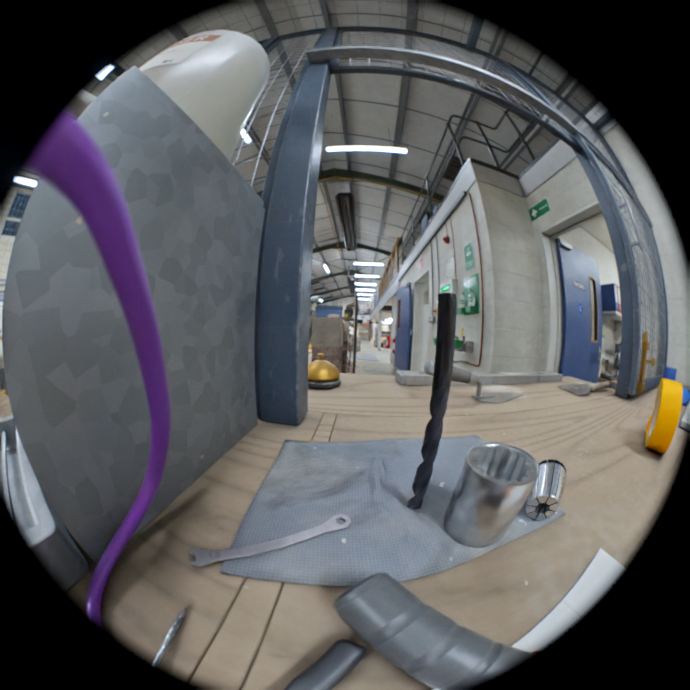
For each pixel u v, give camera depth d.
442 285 2.173
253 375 0.222
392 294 6.480
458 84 0.144
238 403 0.190
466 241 1.597
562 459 0.106
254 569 0.058
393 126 2.869
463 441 0.188
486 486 0.067
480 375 0.437
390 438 0.212
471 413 0.266
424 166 3.943
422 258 3.113
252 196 0.172
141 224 0.066
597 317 0.936
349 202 6.020
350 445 0.195
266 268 0.220
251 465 0.152
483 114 1.476
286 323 0.223
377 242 10.445
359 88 1.907
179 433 0.109
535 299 1.197
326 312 29.918
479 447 0.098
